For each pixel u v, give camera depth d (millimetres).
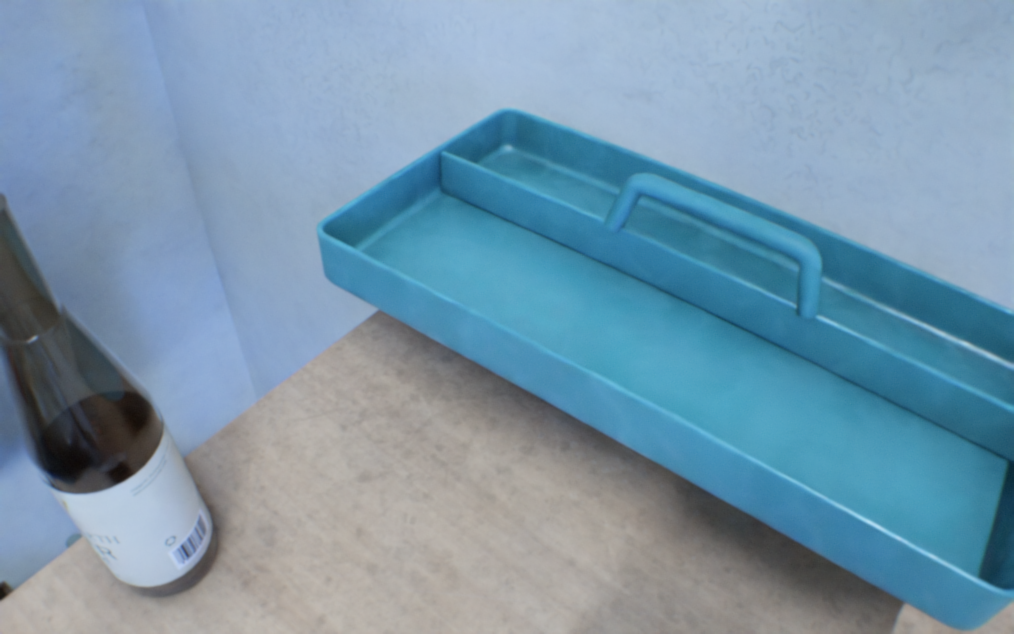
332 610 374
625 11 463
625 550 401
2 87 749
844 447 346
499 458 441
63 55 784
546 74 534
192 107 894
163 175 976
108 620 364
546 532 408
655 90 485
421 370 487
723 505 421
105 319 1015
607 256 428
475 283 420
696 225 463
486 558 396
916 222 423
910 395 356
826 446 346
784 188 468
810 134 434
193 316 1152
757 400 365
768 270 436
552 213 434
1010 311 370
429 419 460
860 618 374
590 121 536
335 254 398
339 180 787
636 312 407
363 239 441
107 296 999
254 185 911
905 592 289
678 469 333
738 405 363
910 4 357
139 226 986
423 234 450
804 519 301
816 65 406
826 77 407
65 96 810
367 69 653
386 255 436
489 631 368
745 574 392
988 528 316
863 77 393
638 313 406
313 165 801
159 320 1099
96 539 325
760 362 383
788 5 396
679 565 395
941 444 348
